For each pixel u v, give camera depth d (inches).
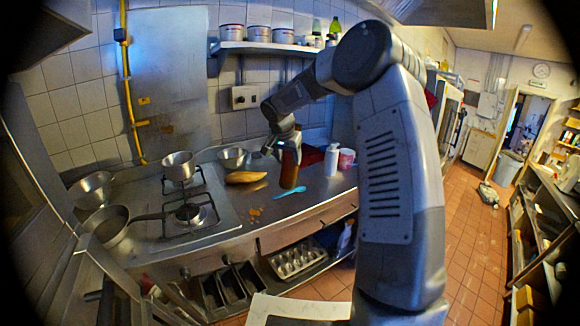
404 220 4.82
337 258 48.51
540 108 108.18
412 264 4.22
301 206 27.48
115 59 20.13
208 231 21.51
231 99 34.85
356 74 7.00
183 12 23.22
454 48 107.33
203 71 31.00
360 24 6.80
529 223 40.11
